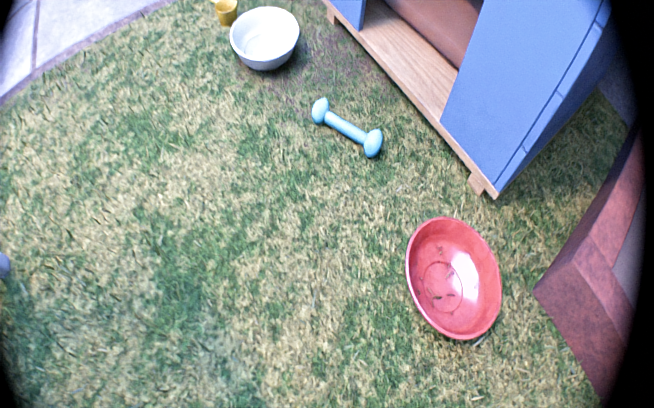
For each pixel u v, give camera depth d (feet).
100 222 2.070
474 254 1.894
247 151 2.352
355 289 1.895
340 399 1.628
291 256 1.984
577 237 1.790
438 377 1.674
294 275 1.929
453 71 2.554
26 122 2.505
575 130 2.473
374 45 2.678
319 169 2.287
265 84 2.676
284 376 1.676
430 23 2.555
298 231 2.062
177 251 1.988
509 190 2.228
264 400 1.621
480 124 1.955
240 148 2.364
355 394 1.640
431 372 1.687
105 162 2.298
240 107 2.553
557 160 2.367
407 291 1.892
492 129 1.884
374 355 1.729
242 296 1.867
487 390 1.636
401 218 2.115
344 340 1.763
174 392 1.622
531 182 2.264
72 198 2.152
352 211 2.134
